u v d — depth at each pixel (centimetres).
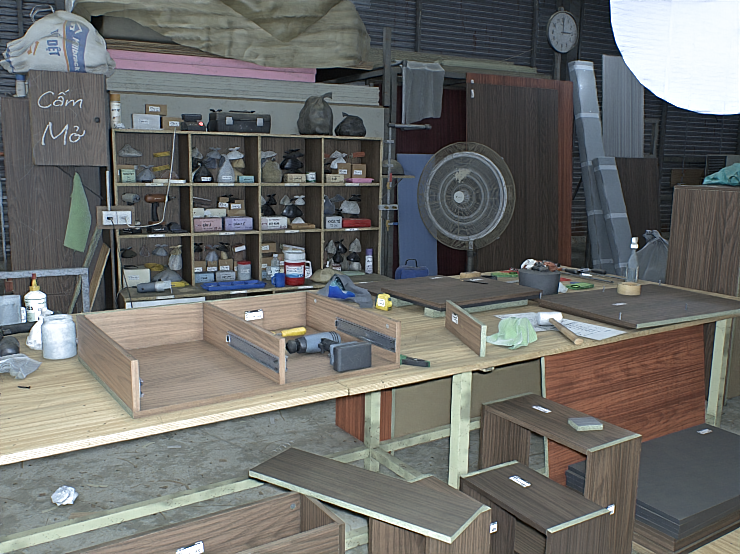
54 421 174.3
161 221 467.5
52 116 429.0
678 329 321.4
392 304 319.0
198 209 507.0
